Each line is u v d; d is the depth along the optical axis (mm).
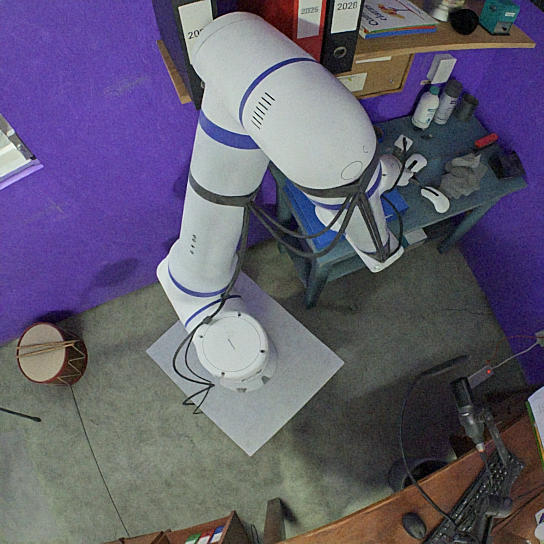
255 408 1016
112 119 835
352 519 839
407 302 1824
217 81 389
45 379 1460
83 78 680
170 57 647
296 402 1022
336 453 1576
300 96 326
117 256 1466
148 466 1540
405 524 810
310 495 1507
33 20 484
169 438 1591
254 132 374
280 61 342
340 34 533
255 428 996
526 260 1432
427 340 1757
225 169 500
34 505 1420
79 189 1012
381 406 1650
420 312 1807
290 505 1490
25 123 703
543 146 1095
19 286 1311
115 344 1740
